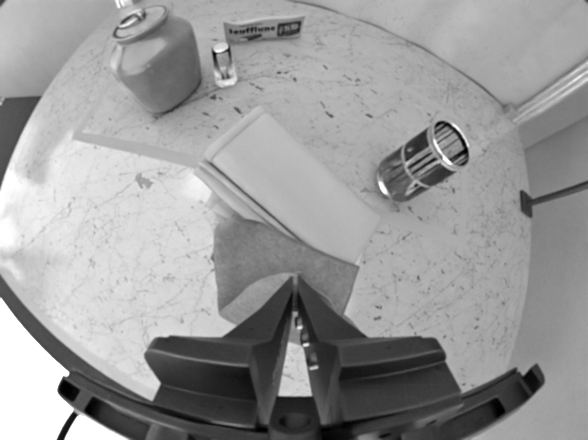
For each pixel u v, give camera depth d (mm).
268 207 257
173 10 378
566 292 342
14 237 233
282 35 365
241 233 265
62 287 246
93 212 279
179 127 321
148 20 177
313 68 372
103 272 266
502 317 333
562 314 330
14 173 252
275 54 369
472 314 325
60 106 297
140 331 260
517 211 387
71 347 229
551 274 432
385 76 392
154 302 272
